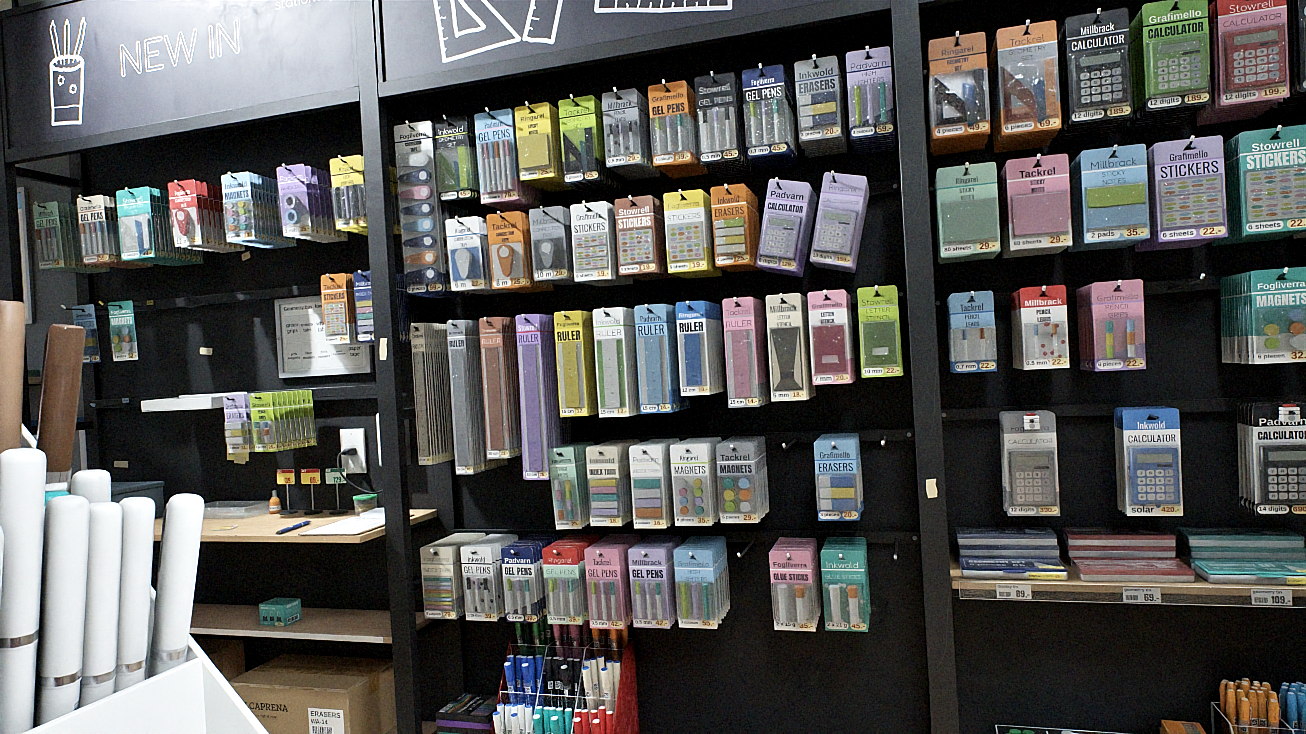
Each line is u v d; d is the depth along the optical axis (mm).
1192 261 1670
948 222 1614
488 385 1914
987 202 1591
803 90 1698
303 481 2248
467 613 1958
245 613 2261
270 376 2339
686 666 1999
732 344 1748
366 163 1952
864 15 1627
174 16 2116
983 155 1780
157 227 2218
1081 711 1747
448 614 1958
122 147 2479
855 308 1865
